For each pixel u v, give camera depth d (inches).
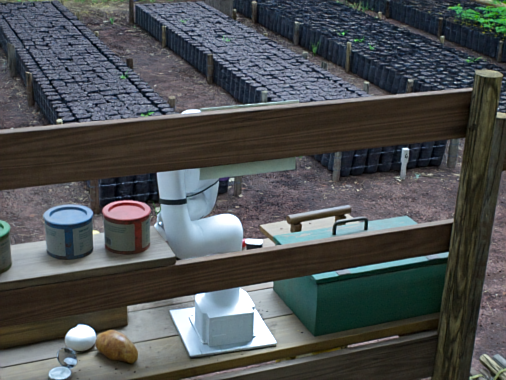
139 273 69.41
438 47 296.10
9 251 66.80
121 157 65.03
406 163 199.78
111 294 69.17
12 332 76.50
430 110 74.19
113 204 71.23
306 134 70.40
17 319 66.85
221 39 292.55
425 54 284.76
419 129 74.51
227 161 68.58
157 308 83.97
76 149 63.44
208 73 267.22
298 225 92.95
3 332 76.15
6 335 76.38
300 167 205.68
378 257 78.19
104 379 73.05
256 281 74.07
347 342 80.90
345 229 87.83
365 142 72.90
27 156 62.24
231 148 68.28
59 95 230.42
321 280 78.22
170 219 73.11
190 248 73.60
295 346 78.74
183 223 72.84
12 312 66.47
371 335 81.71
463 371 94.33
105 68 254.03
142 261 69.15
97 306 69.10
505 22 312.52
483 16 344.02
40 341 78.00
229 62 265.92
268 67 259.99
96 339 75.97
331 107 70.33
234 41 290.26
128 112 216.69
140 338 79.01
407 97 72.79
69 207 70.57
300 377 78.99
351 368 80.96
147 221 70.13
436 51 288.69
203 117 66.34
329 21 326.93
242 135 68.21
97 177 64.90
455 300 80.85
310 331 80.83
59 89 232.40
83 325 77.64
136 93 231.88
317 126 70.51
